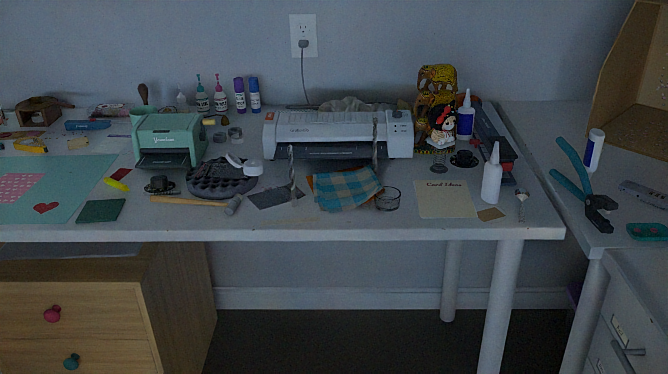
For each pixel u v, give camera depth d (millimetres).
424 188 1091
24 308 1170
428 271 1806
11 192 1123
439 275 1813
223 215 1029
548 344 1720
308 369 1662
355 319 1843
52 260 1184
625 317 870
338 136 1178
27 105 1422
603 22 1378
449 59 1440
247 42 1432
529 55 1428
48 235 1004
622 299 880
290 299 1869
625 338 869
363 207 1040
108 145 1312
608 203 921
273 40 1428
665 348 725
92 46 1449
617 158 1184
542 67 1443
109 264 1167
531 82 1465
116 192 1115
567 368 1140
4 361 1260
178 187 1126
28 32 1434
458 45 1420
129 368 1257
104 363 1251
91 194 1111
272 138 1178
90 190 1121
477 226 974
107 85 1504
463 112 1248
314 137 1180
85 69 1482
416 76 1466
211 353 1727
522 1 1358
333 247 1766
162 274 1258
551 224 973
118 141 1330
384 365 1667
